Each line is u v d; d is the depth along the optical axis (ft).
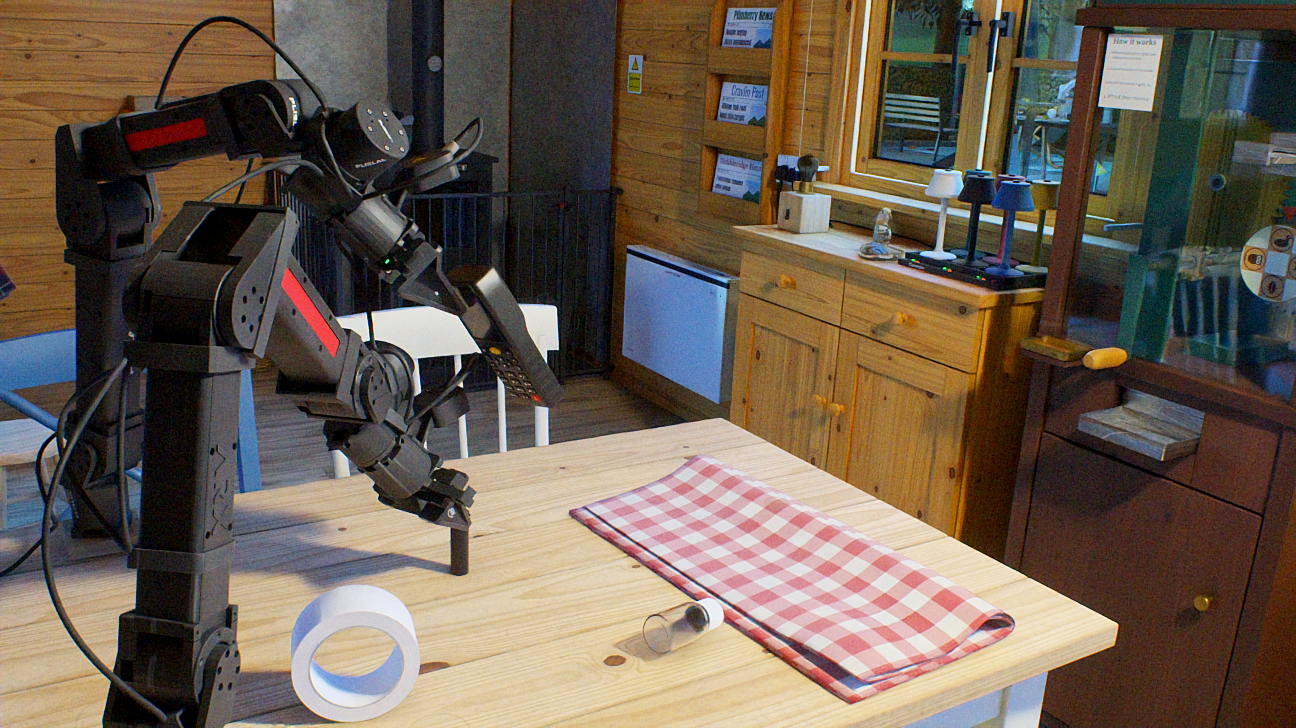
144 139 3.460
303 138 3.249
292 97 3.250
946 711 3.757
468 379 14.426
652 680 3.395
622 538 4.320
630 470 5.071
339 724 3.093
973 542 8.271
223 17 3.329
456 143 3.477
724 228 12.318
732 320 12.038
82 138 3.528
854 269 8.558
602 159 14.345
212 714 2.558
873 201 9.705
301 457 11.610
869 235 9.790
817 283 9.083
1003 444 8.146
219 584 2.623
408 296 3.406
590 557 4.189
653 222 13.600
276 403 13.243
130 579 3.833
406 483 3.642
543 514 4.551
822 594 3.864
